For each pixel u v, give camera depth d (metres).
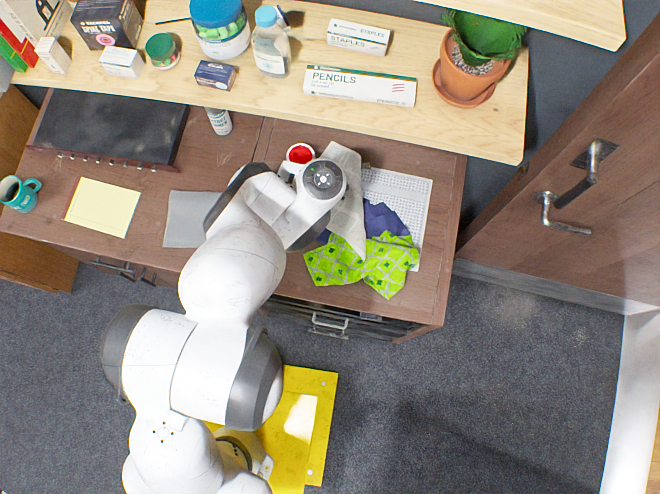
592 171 0.847
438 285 1.214
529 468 1.847
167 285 1.891
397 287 1.197
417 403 1.913
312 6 0.867
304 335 1.975
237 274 0.557
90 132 1.266
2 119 1.357
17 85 1.414
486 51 0.741
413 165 1.287
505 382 1.930
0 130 1.360
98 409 1.898
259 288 0.587
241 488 0.725
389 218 1.237
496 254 1.611
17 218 1.254
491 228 1.389
